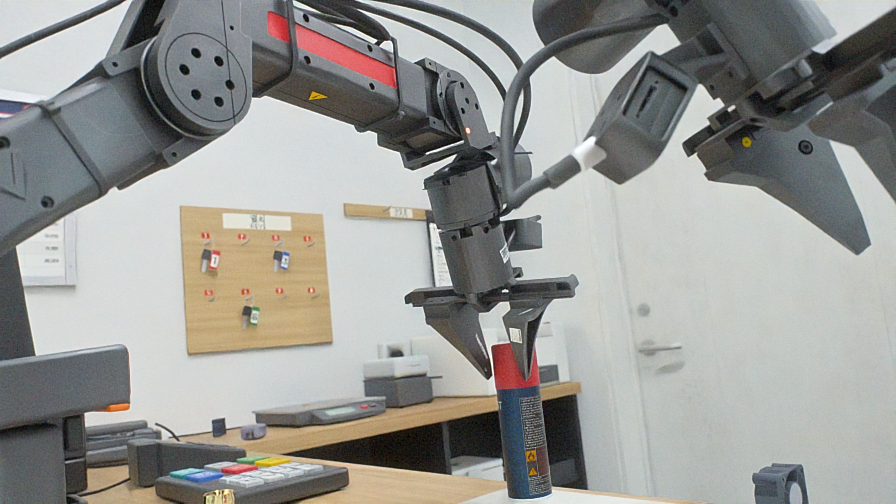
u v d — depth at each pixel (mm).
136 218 1607
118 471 1090
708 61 286
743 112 300
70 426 471
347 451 1868
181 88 330
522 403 615
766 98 313
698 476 1917
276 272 1820
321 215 1948
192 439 1502
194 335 1640
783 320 1742
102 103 312
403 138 543
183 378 1618
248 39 369
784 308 1741
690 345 1943
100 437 1249
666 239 2006
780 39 280
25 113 285
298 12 427
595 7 331
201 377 1648
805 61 304
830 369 1652
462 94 545
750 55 286
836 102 268
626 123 267
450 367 1931
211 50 348
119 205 1586
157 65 321
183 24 336
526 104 507
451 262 582
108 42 1631
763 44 282
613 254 2115
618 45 351
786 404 1733
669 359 1994
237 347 1709
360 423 1505
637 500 566
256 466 801
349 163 2064
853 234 326
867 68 251
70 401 452
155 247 1626
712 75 303
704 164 358
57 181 290
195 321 1648
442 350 1958
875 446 1572
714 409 1884
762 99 314
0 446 435
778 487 434
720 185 1878
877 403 1571
